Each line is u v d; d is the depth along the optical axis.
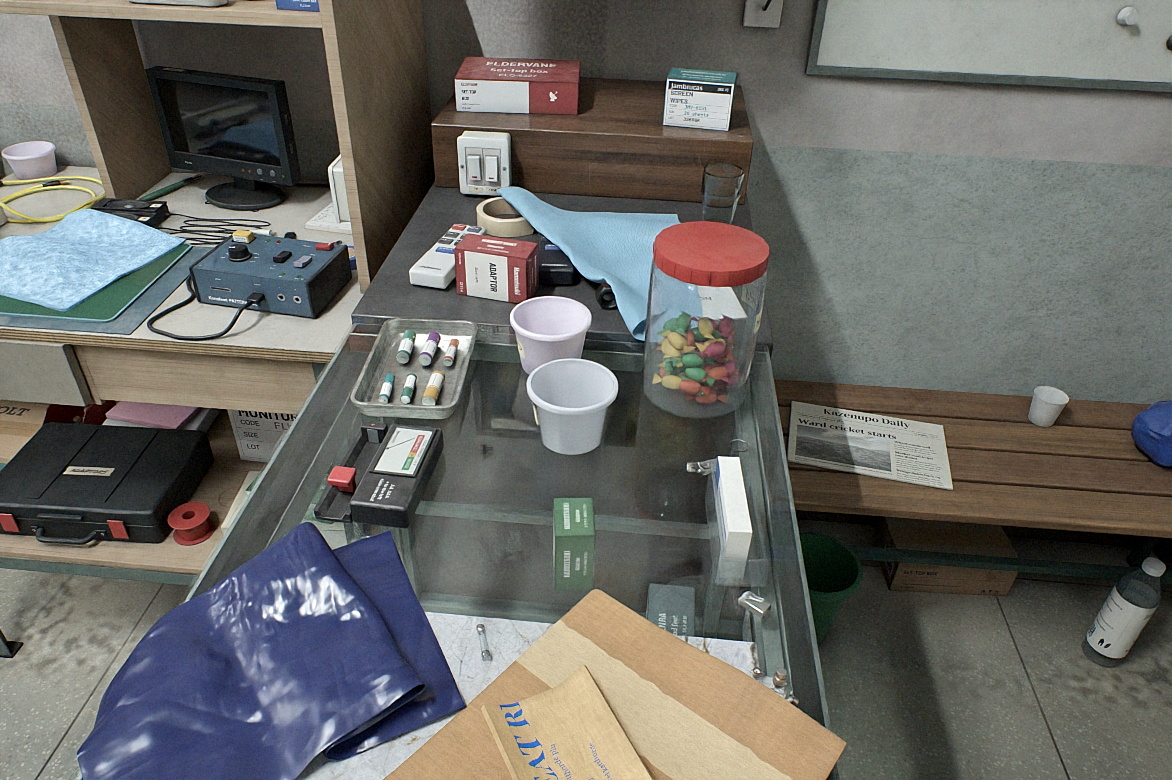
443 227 1.195
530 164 1.278
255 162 1.479
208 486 1.638
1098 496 1.480
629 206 1.272
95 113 1.415
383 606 0.633
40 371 1.205
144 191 1.570
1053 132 1.465
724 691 0.569
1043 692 1.662
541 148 1.262
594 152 1.258
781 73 1.452
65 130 1.641
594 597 0.644
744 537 0.640
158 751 0.527
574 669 0.590
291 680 0.564
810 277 1.670
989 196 1.541
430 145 1.551
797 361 1.786
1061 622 1.806
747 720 0.553
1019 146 1.484
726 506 0.659
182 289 1.276
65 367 1.197
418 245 1.146
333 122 1.579
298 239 1.425
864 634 1.767
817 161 1.534
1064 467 1.542
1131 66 1.379
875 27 1.382
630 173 1.272
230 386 1.213
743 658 0.605
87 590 1.815
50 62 1.565
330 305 1.247
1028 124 1.461
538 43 1.461
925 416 1.673
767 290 1.695
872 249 1.623
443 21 1.456
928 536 1.867
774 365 1.797
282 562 0.635
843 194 1.565
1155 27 1.343
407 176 1.418
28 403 2.023
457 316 0.994
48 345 1.177
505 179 1.256
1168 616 1.826
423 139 1.500
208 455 1.666
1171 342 1.676
